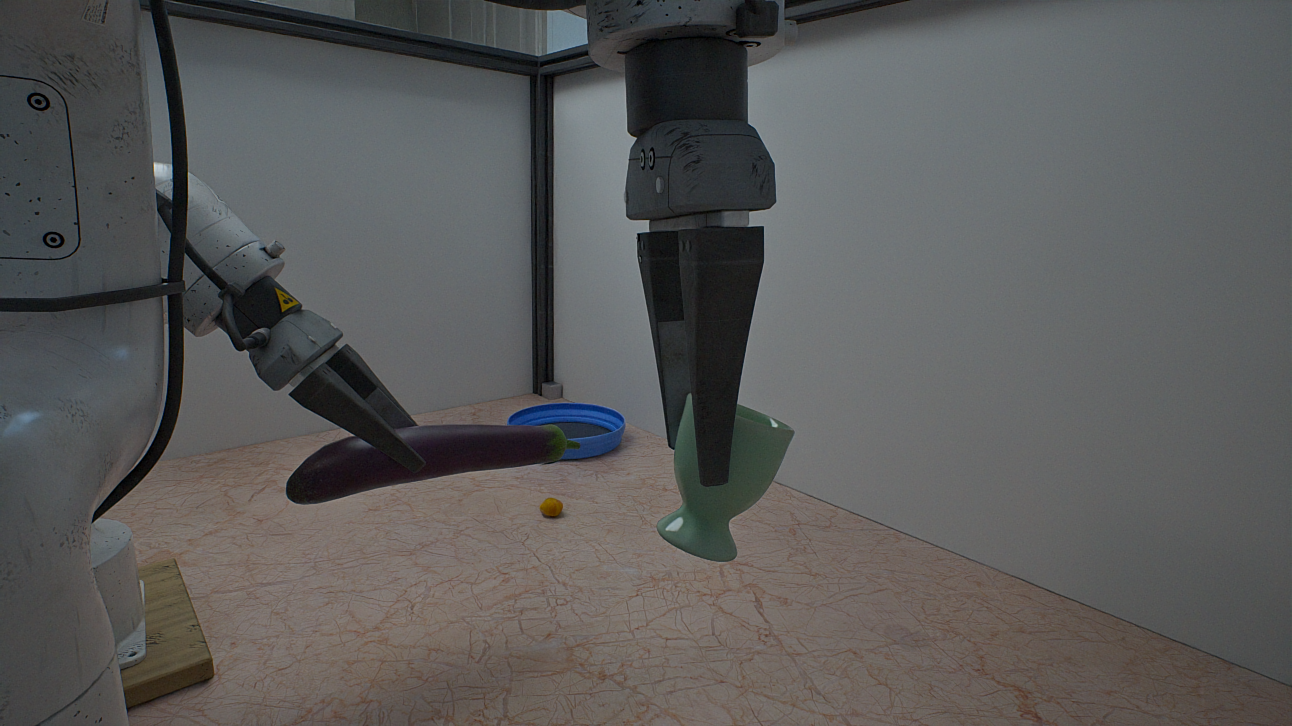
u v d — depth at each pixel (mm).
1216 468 549
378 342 1076
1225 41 513
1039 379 641
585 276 1166
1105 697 513
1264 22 496
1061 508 640
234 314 456
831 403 820
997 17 630
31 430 211
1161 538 583
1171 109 542
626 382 1116
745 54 259
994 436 679
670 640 566
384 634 562
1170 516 576
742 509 289
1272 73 496
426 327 1125
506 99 1146
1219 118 521
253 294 459
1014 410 662
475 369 1200
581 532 748
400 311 1091
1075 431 623
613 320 1122
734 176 222
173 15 829
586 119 1111
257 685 499
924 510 746
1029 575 670
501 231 1185
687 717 481
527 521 770
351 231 1019
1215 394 543
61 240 280
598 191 1110
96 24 269
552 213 1212
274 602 602
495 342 1217
